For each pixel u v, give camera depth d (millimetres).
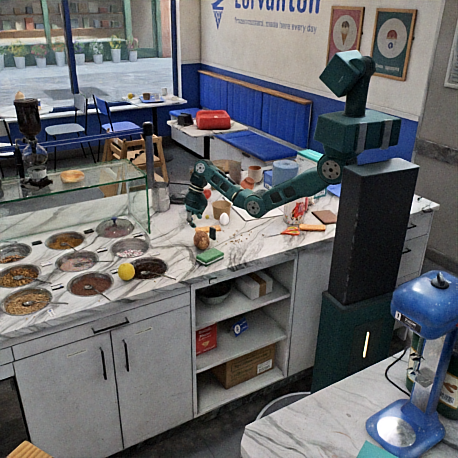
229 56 5775
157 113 6399
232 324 2418
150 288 1795
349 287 1436
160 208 2403
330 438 1201
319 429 1226
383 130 1363
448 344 1098
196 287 1924
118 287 1799
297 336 2380
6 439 1747
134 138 6373
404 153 3818
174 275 1878
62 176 1960
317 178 1546
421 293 999
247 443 1186
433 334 975
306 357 2488
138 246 2150
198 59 6395
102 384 1874
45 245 2082
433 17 3356
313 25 4412
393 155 3918
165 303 1875
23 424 1760
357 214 1327
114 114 6111
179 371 2059
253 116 5448
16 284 1837
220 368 2366
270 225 2284
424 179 3704
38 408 1765
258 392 2489
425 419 1199
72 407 1843
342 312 1446
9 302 1740
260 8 5048
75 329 1714
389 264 1469
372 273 1454
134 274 1930
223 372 2347
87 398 1863
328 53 4299
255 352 2377
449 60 3302
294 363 2455
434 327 968
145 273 1934
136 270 1932
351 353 1545
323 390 1345
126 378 1924
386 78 3818
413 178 1359
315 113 4641
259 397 2509
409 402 1235
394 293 1034
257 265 2048
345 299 1451
